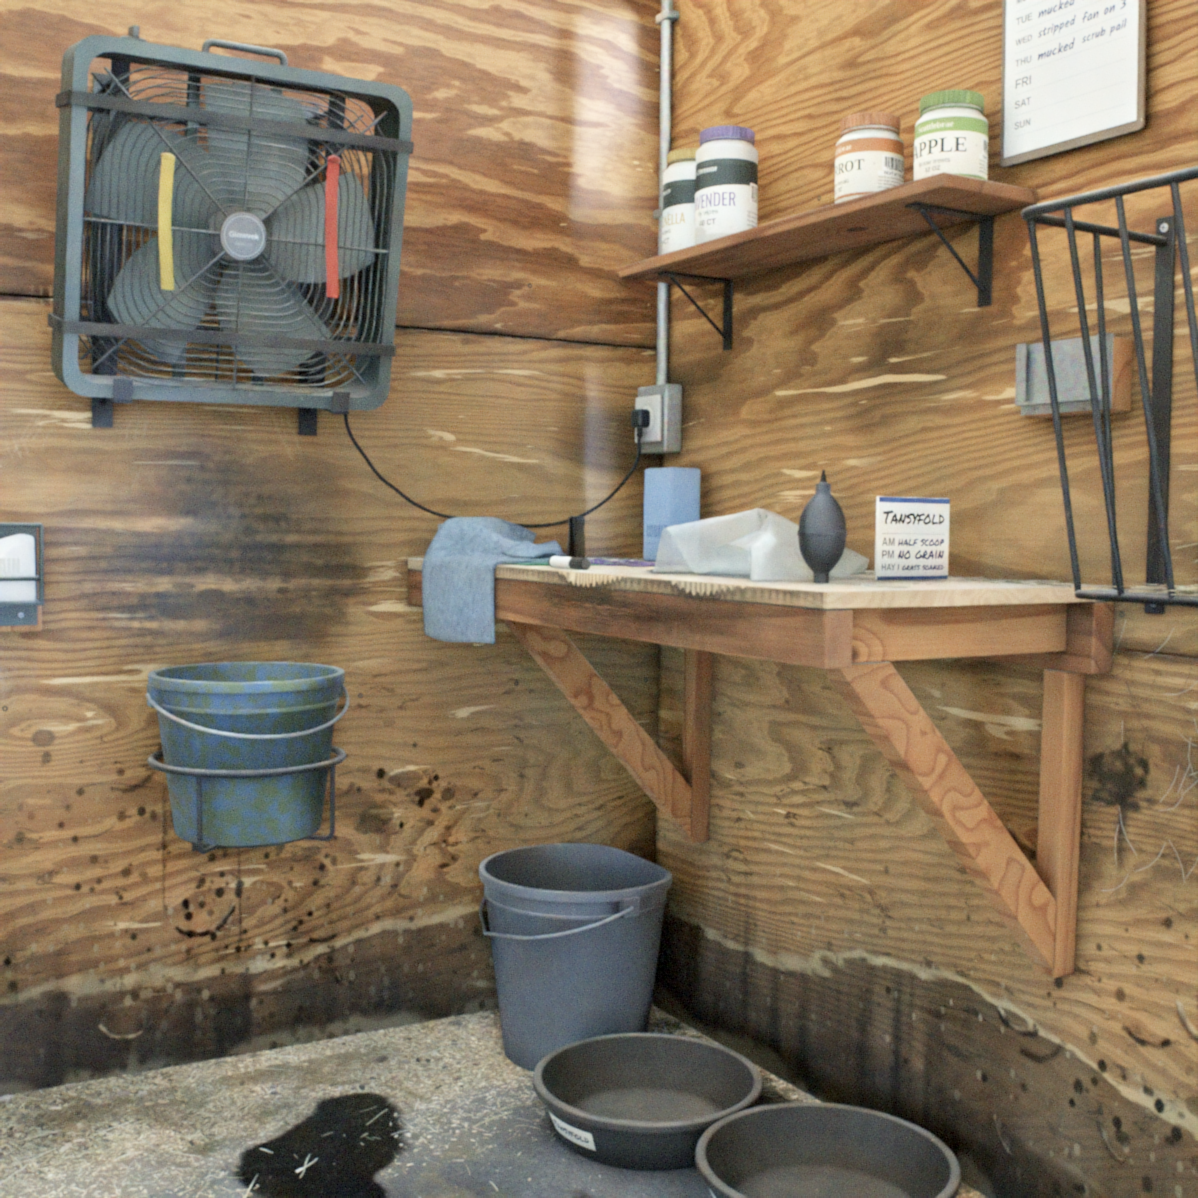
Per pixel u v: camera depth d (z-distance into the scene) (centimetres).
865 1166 190.8
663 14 246.5
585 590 187.3
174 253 203.9
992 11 181.3
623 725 232.5
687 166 226.8
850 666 145.1
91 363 214.1
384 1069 228.9
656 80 263.6
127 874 221.3
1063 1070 174.0
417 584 239.1
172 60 192.7
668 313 251.7
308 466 233.0
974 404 185.9
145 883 222.8
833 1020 214.0
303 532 233.1
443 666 247.8
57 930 216.1
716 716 240.6
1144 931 163.0
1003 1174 183.1
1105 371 154.0
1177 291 157.5
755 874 231.3
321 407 217.3
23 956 213.7
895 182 185.4
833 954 213.8
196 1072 224.8
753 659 230.9
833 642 143.7
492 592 211.0
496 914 228.7
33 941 214.4
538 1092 199.7
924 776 157.0
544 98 251.6
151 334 200.8
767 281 225.6
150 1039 224.5
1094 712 169.2
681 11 246.0
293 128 203.0
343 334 234.8
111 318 198.3
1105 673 167.7
